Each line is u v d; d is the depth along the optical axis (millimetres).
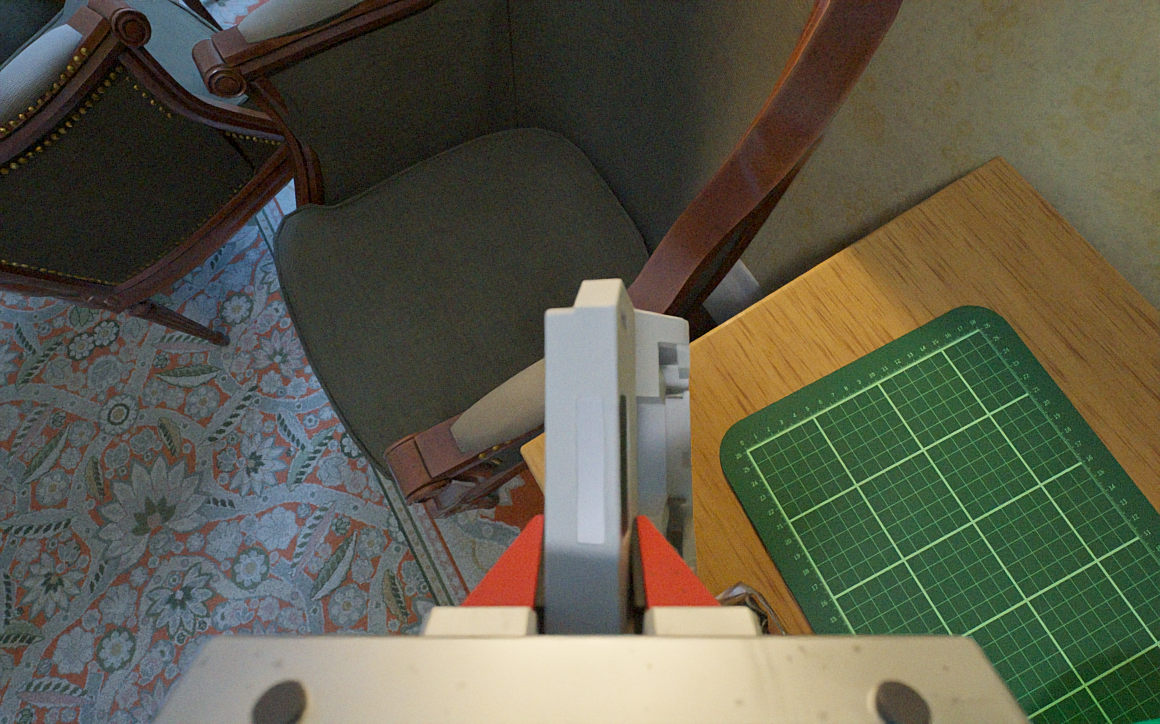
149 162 799
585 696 66
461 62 747
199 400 1210
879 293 379
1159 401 346
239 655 71
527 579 106
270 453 1165
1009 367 356
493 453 507
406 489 482
